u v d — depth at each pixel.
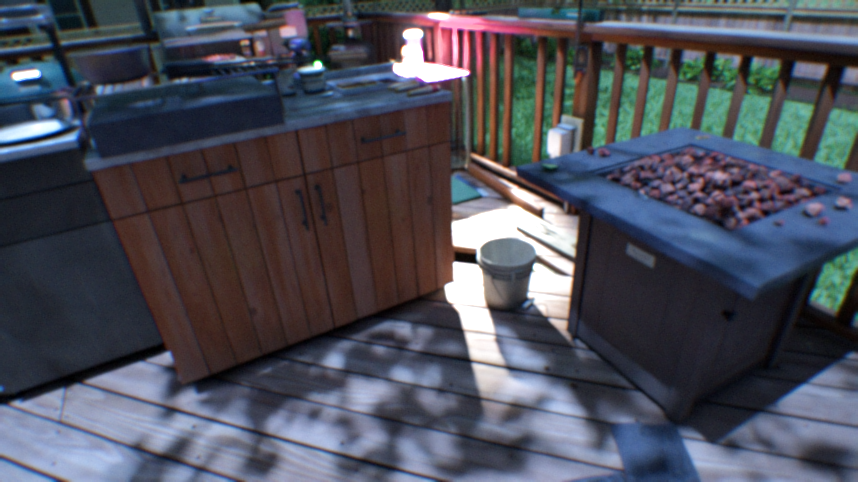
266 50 3.575
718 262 0.981
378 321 1.929
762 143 1.682
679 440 1.342
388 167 1.629
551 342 1.759
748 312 1.335
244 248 1.489
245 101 1.282
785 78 1.563
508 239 2.014
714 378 1.421
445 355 1.734
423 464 1.344
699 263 1.006
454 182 3.128
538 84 2.628
